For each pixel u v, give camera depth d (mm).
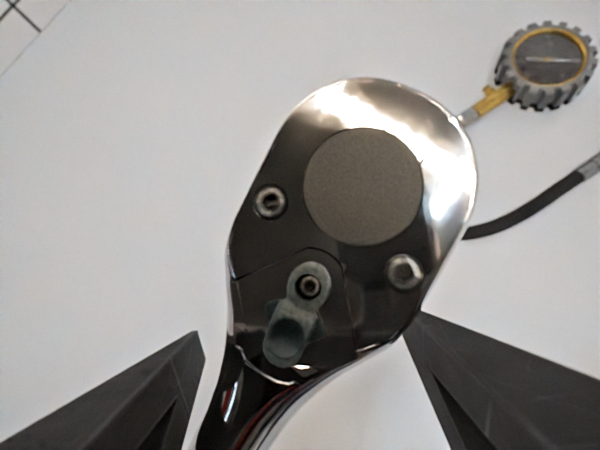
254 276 84
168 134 421
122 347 359
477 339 77
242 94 419
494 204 336
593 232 315
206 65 440
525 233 325
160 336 356
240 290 85
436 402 87
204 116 420
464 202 75
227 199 385
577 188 328
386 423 302
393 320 78
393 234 78
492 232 320
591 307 300
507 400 58
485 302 315
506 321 308
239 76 427
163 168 409
